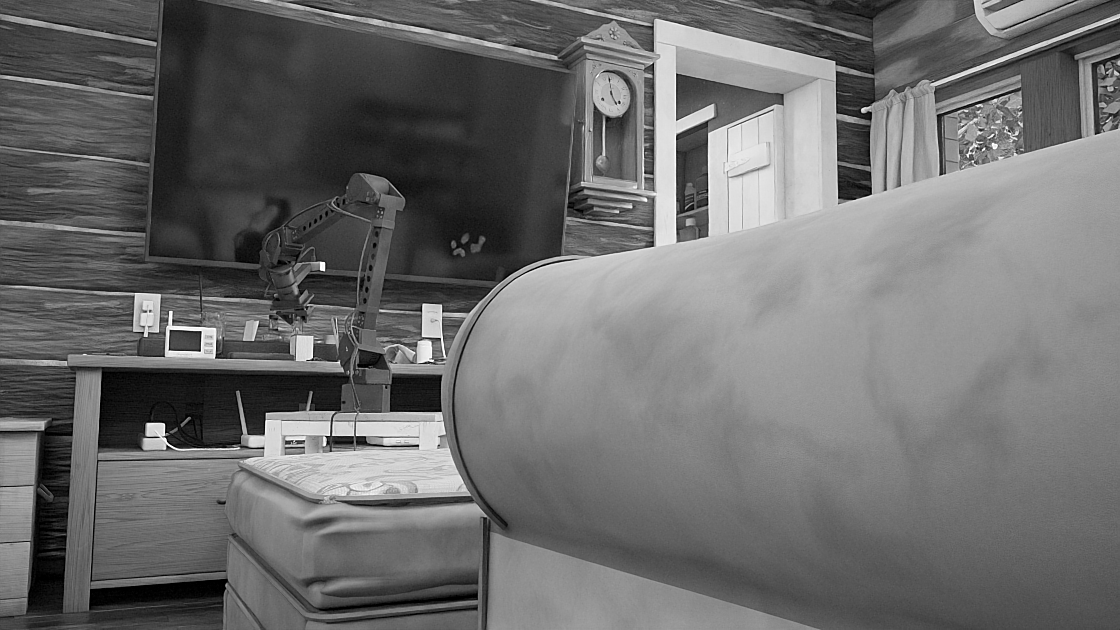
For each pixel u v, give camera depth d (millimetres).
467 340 702
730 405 419
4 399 2522
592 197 3298
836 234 416
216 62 2633
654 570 545
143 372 2643
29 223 2591
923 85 3803
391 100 2874
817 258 411
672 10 3687
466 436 678
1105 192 304
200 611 2172
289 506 990
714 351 436
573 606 625
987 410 307
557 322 592
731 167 4427
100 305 2652
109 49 2714
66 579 2148
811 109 4040
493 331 669
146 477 2247
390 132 2880
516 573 699
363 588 910
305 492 969
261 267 2511
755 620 472
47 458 2563
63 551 2557
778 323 405
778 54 3900
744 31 3852
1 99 2573
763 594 463
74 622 2055
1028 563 304
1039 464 291
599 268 617
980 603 332
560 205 3173
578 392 536
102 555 2190
